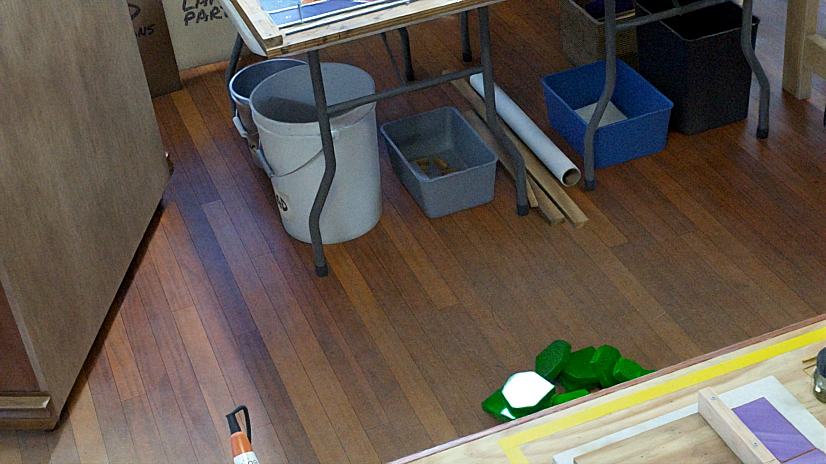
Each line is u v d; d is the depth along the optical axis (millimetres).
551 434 1573
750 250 3101
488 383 2812
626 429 1550
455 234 3276
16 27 2605
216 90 4029
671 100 3553
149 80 3991
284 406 2818
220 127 3838
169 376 2938
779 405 1557
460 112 3769
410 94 3885
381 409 2780
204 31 4111
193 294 3181
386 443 2694
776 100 3647
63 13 2834
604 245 3176
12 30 2588
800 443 1495
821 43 3478
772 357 1644
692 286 3013
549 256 3162
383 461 2653
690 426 1527
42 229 2706
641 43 3615
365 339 2975
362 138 3163
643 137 3435
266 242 3331
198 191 3563
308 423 2767
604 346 2743
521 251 3190
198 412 2830
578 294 3031
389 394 2816
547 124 3666
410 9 2618
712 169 3398
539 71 3921
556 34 4106
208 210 3480
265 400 2840
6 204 2546
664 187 3353
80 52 2922
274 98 3303
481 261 3173
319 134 3087
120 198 3145
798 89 3624
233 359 2964
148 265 3301
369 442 2702
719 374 1628
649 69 3621
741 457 1471
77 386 2942
